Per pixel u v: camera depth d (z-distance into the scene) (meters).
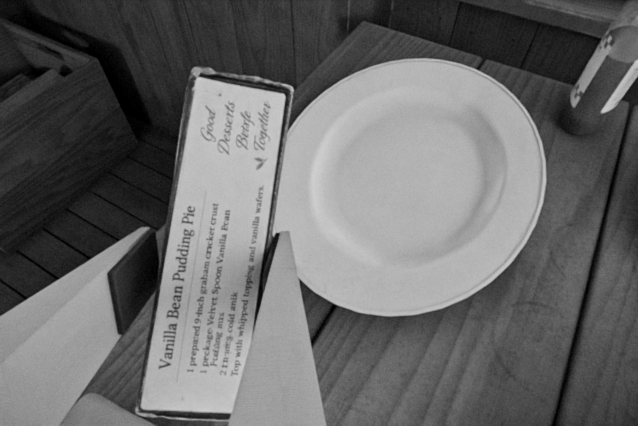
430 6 0.728
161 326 0.126
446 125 0.507
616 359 0.350
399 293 0.359
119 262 0.124
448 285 0.362
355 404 0.331
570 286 0.390
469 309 0.377
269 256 0.130
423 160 0.474
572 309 0.377
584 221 0.433
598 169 0.474
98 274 0.114
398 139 0.493
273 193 0.138
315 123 0.483
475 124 0.499
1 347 0.084
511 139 0.468
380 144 0.489
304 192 0.427
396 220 0.426
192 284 0.129
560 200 0.449
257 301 0.134
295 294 0.107
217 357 0.129
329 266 0.375
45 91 1.159
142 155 1.510
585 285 0.393
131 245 0.134
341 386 0.339
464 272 0.370
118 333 0.126
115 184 1.431
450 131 0.501
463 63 0.591
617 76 0.437
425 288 0.361
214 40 1.077
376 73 0.535
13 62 1.454
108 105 1.351
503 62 0.732
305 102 0.543
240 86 0.141
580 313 0.382
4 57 1.423
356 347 0.358
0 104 1.224
